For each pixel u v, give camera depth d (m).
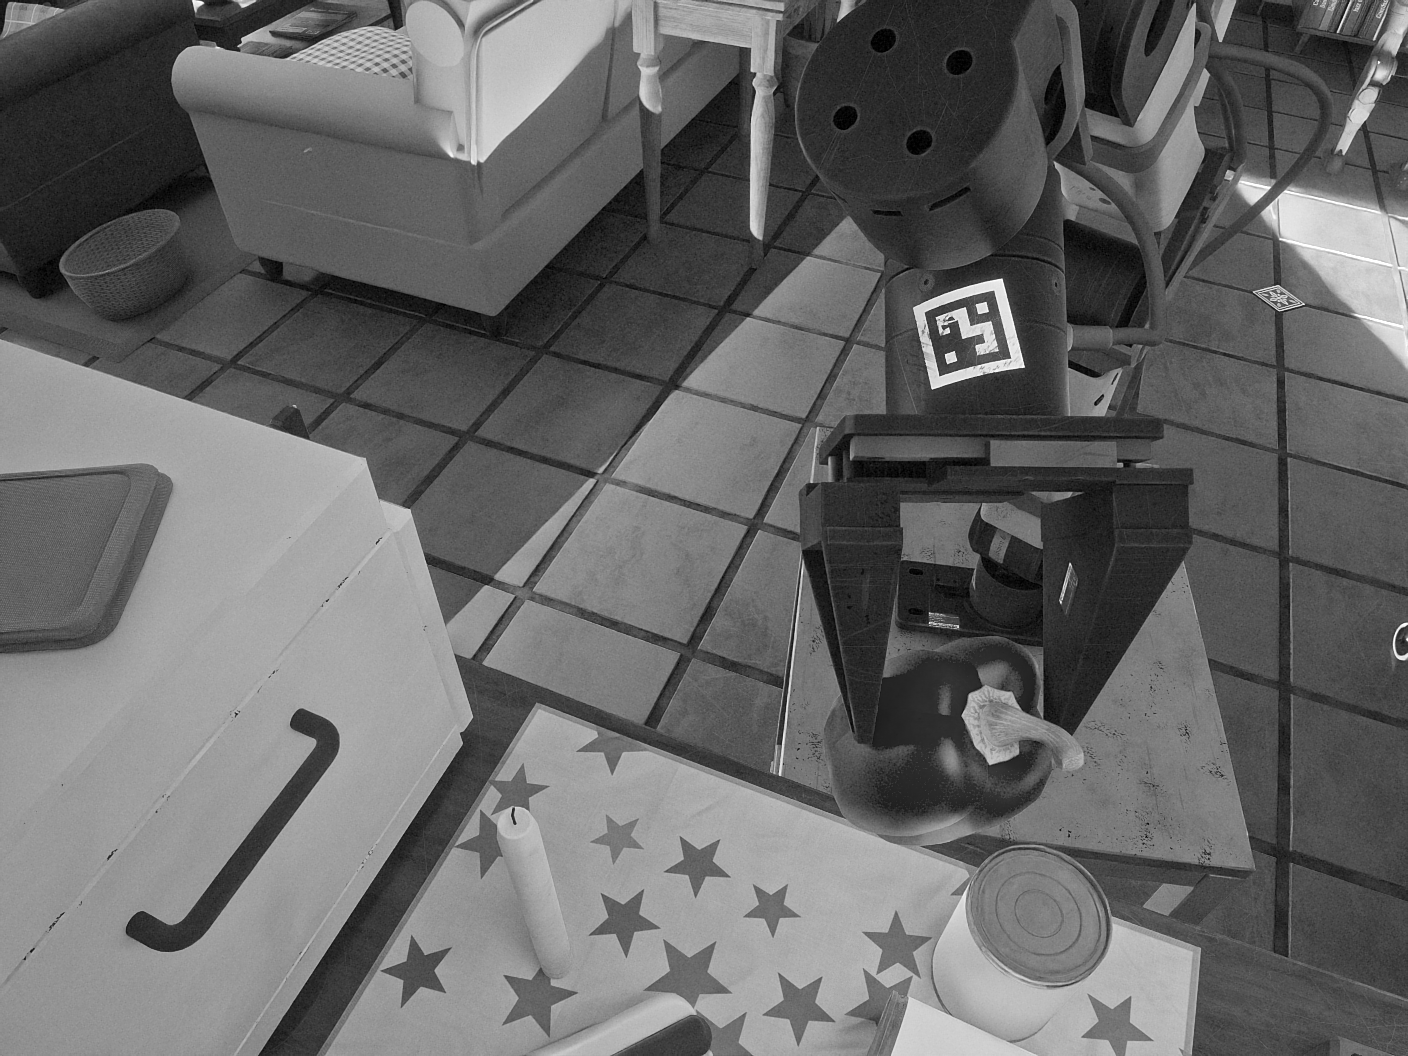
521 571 1.959
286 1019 0.580
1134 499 0.297
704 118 3.433
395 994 0.591
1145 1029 0.579
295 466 0.487
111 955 0.414
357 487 0.492
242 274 2.713
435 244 2.307
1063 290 0.319
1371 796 1.620
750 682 1.781
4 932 0.354
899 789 0.335
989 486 0.314
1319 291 2.721
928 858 0.658
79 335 2.501
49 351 2.463
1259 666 1.811
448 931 0.620
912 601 0.858
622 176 2.832
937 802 0.327
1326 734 1.707
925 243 0.276
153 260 2.498
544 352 2.470
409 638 0.586
